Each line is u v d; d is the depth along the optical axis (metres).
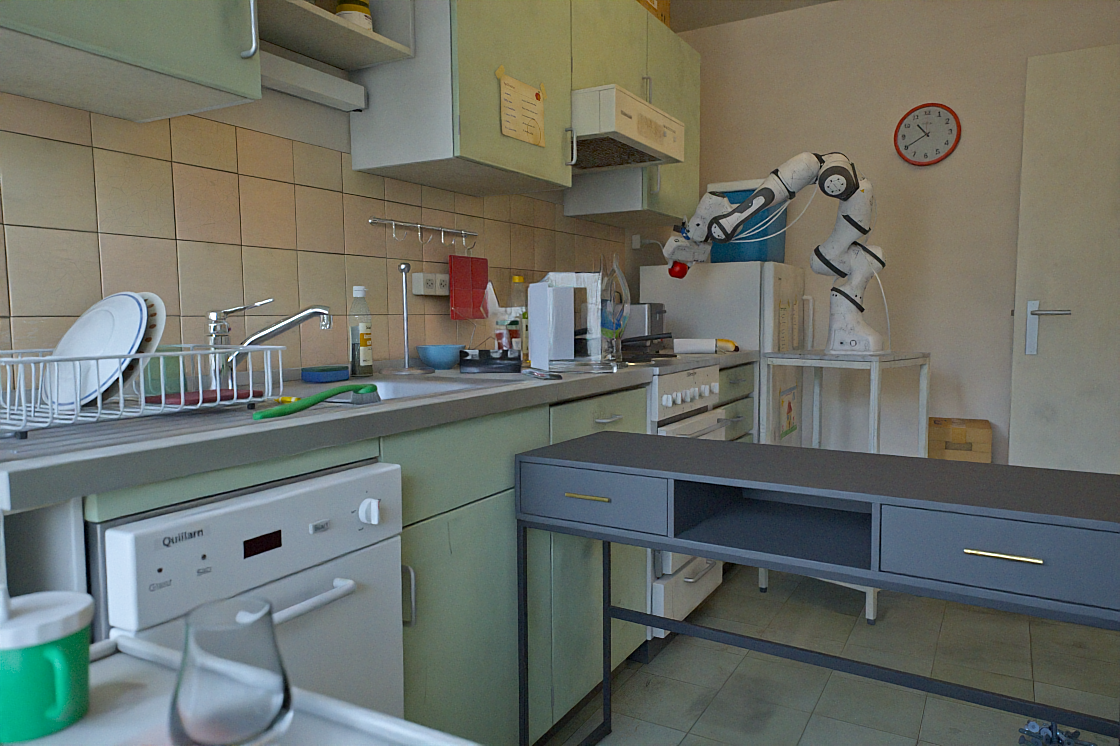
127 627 0.881
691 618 2.681
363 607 1.192
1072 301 2.980
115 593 0.888
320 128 1.907
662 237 3.810
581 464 1.523
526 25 2.060
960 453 3.048
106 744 0.562
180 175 1.587
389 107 1.919
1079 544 1.099
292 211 1.833
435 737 0.540
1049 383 3.033
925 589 1.209
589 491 1.520
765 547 1.369
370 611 1.205
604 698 1.967
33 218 1.357
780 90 3.592
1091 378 2.972
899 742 1.937
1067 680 2.265
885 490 1.265
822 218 3.542
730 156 3.726
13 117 1.327
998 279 3.225
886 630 2.605
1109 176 2.902
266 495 1.043
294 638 1.077
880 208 3.421
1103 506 1.160
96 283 1.451
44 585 0.920
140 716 0.599
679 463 1.498
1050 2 3.078
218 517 0.962
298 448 1.107
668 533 1.433
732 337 3.223
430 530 1.400
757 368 3.181
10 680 0.559
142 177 1.520
